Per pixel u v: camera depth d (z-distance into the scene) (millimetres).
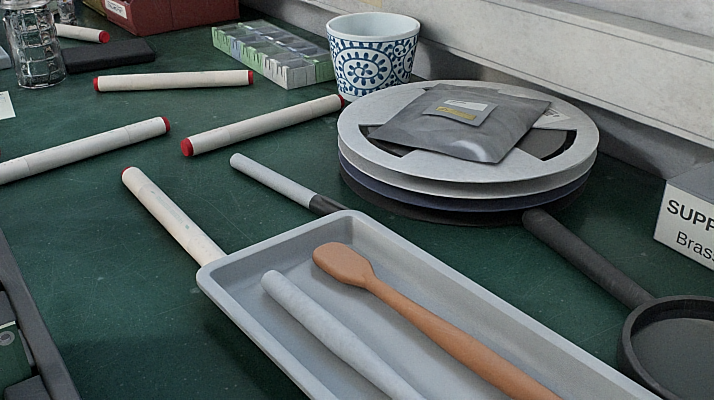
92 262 391
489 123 445
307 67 638
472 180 395
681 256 391
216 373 312
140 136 530
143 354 323
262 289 363
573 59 491
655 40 433
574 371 296
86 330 339
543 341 306
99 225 427
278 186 455
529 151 434
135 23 788
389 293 341
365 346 305
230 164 501
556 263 387
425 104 473
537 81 525
